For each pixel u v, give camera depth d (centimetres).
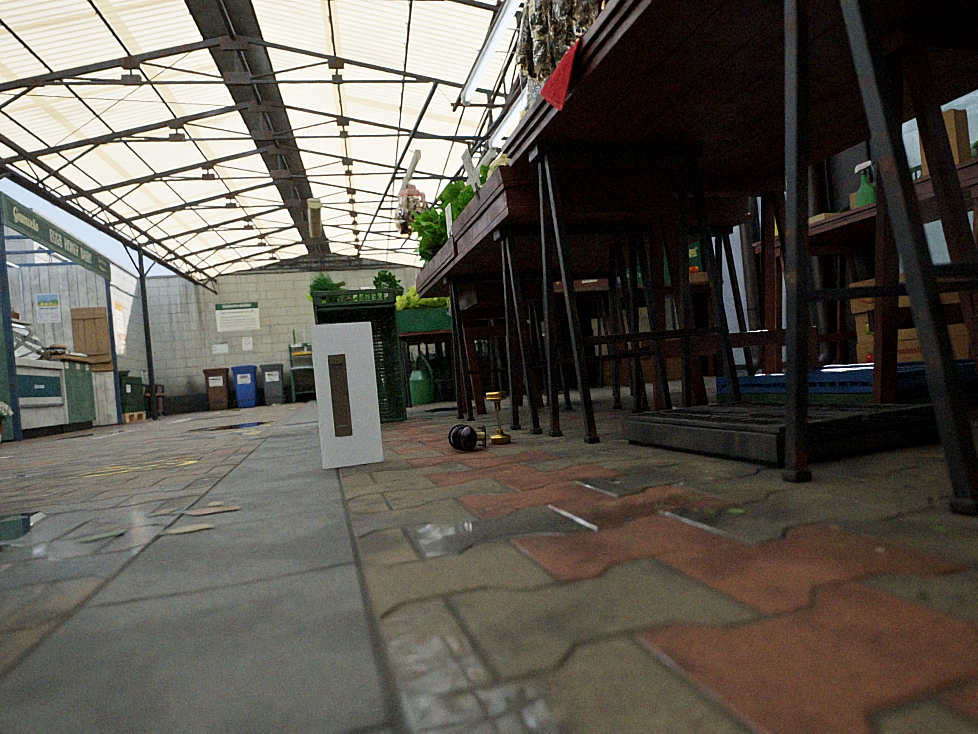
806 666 35.2
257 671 41.5
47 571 73.4
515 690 35.7
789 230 80.2
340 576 60.7
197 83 534.3
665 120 149.4
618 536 65.7
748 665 36.0
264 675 40.8
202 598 58.3
